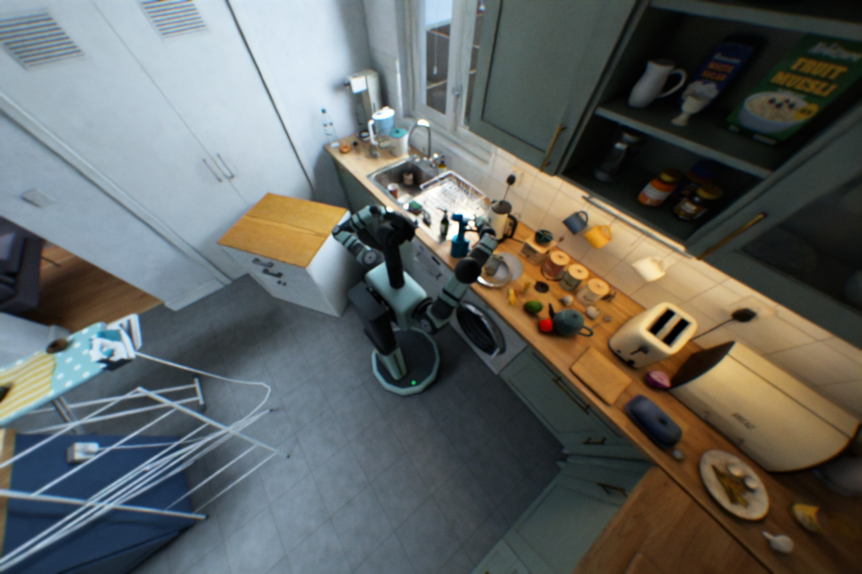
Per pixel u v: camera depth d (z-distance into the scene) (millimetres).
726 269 716
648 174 952
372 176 1932
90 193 1571
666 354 967
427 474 1677
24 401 1164
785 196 568
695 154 839
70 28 1176
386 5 1575
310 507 1608
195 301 2471
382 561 1467
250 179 2048
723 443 959
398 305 982
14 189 1390
